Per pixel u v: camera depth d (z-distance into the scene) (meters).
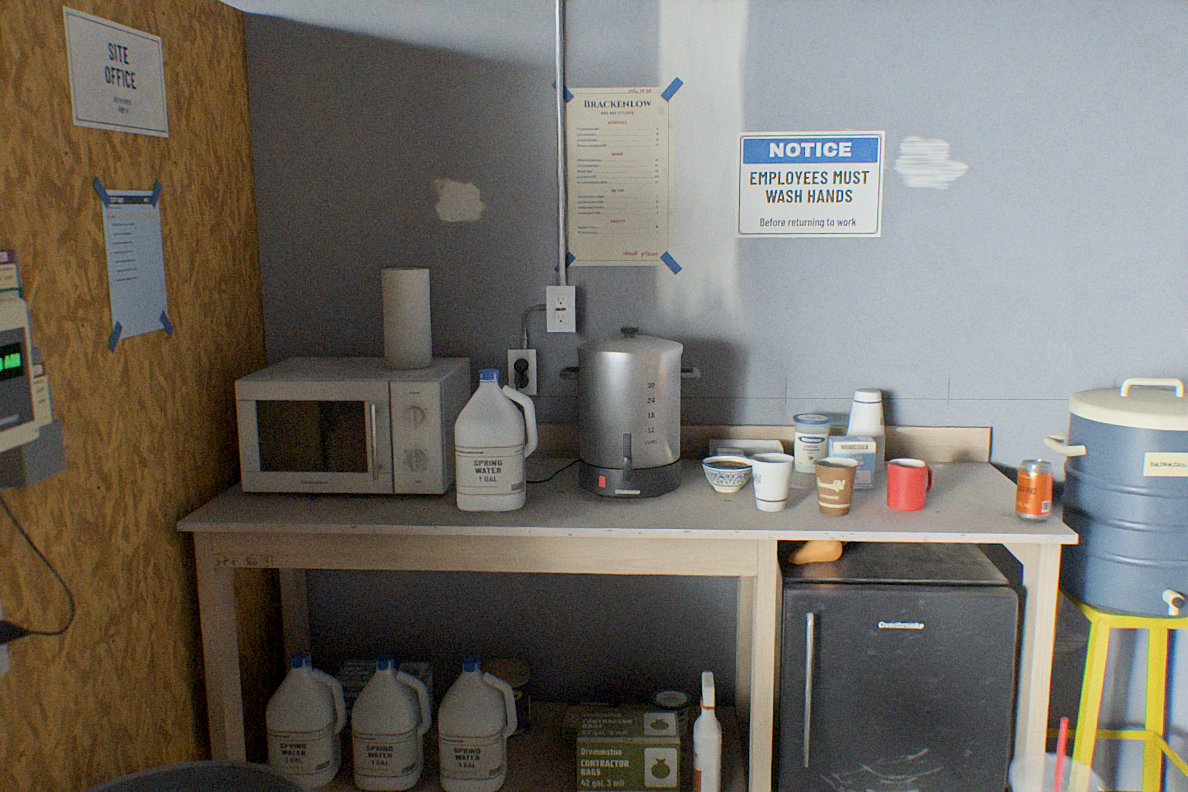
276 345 2.687
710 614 2.746
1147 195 2.483
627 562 2.132
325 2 2.522
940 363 2.587
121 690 1.980
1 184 1.614
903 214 2.527
